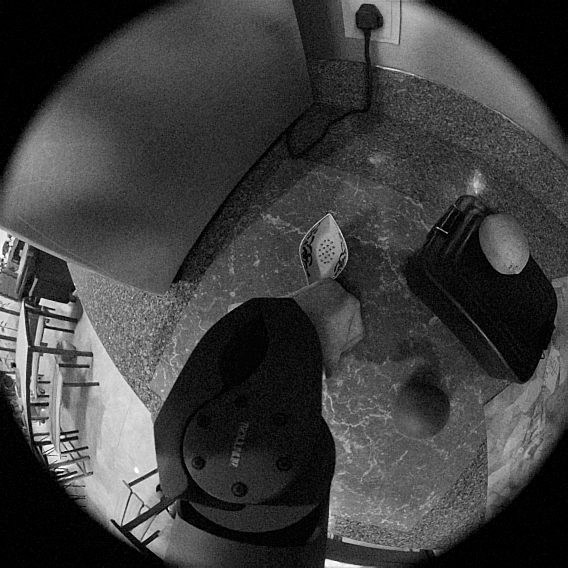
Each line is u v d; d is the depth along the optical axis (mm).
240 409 65
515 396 133
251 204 269
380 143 265
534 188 177
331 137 284
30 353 688
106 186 111
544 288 111
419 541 93
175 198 180
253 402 68
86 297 306
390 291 206
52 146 54
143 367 236
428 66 153
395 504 131
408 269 187
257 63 152
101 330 272
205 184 205
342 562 103
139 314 261
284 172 275
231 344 99
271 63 166
